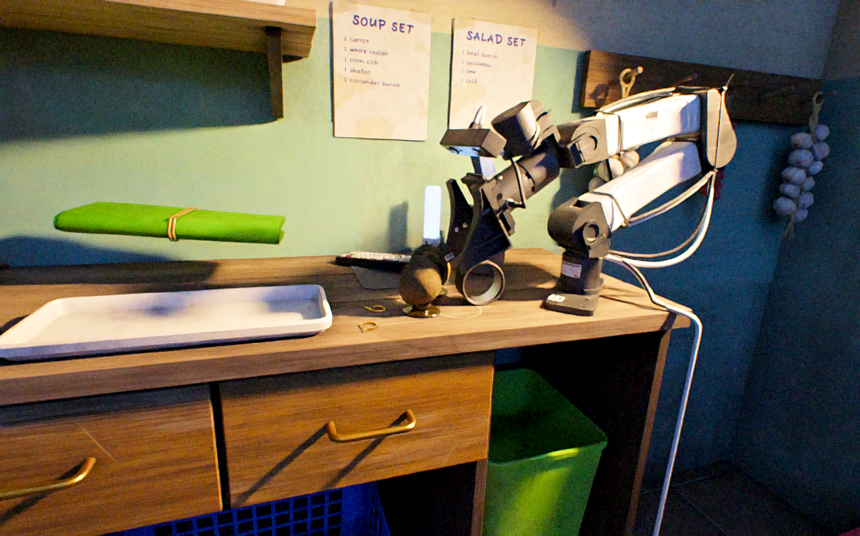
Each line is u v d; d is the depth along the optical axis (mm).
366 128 897
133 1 536
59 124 744
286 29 624
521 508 802
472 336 580
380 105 894
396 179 948
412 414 576
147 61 760
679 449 1483
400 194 959
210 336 499
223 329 502
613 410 844
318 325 535
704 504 1376
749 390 1492
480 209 584
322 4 820
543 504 818
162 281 724
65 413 456
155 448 494
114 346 470
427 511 938
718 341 1405
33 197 759
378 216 956
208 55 785
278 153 862
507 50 946
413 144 940
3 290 655
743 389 1508
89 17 605
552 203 1084
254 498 548
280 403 527
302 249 923
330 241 938
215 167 834
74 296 642
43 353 451
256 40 702
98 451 476
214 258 874
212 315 586
